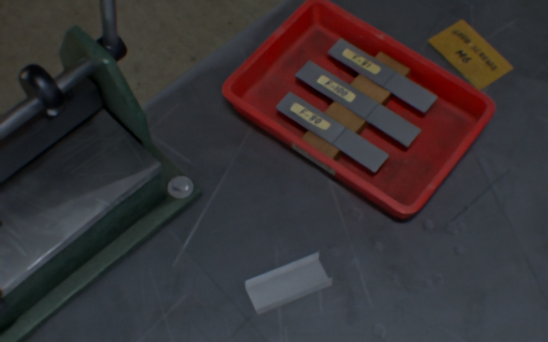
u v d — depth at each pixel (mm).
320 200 1036
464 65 1120
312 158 1047
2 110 2134
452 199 1034
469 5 1176
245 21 2252
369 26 1108
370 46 1122
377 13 1170
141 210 1001
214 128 1086
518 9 1172
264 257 1002
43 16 2274
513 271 988
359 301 975
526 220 1019
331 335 956
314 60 1130
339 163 1056
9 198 946
